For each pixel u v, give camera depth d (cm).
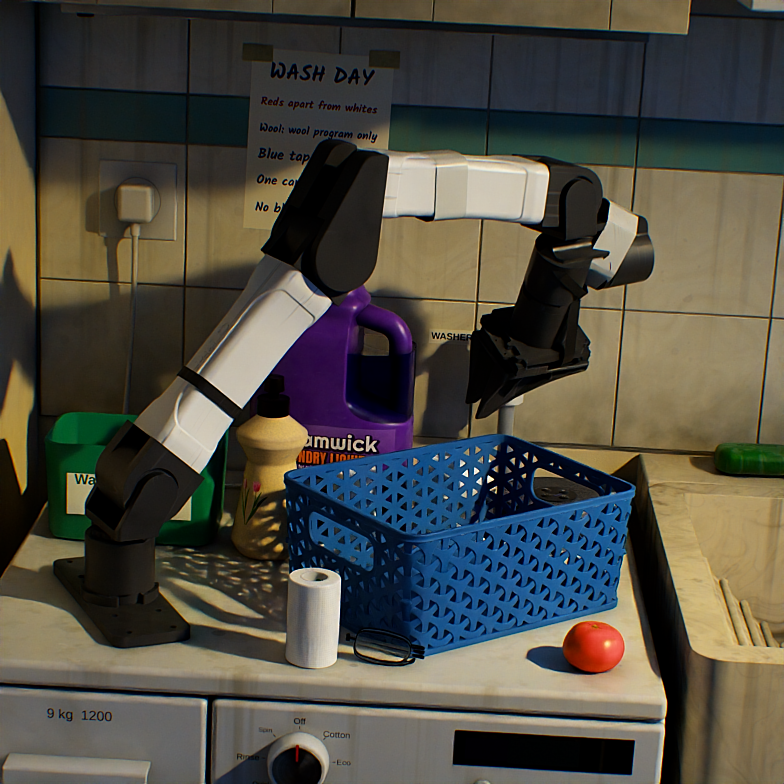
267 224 221.0
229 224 221.2
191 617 183.8
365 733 173.4
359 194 180.8
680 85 215.0
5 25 201.7
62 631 179.4
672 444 226.9
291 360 203.0
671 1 183.2
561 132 217.0
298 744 171.7
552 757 173.3
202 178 219.8
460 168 187.5
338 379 202.6
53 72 216.9
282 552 197.6
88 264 223.1
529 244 220.7
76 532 200.5
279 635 180.8
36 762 173.6
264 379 184.2
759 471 219.7
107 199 220.6
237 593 189.9
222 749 174.3
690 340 223.3
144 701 173.2
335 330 201.8
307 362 202.7
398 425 204.6
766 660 172.9
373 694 172.5
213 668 173.3
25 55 212.0
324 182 185.7
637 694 172.4
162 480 179.9
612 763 173.3
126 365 226.3
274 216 220.7
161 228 221.4
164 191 220.1
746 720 174.3
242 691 172.8
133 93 217.3
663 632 196.4
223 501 207.8
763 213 218.8
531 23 184.2
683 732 178.0
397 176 183.7
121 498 179.8
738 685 173.3
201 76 216.5
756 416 225.6
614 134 216.9
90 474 198.4
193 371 182.3
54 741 174.6
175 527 200.0
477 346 205.6
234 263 222.4
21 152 212.7
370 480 201.1
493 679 173.9
